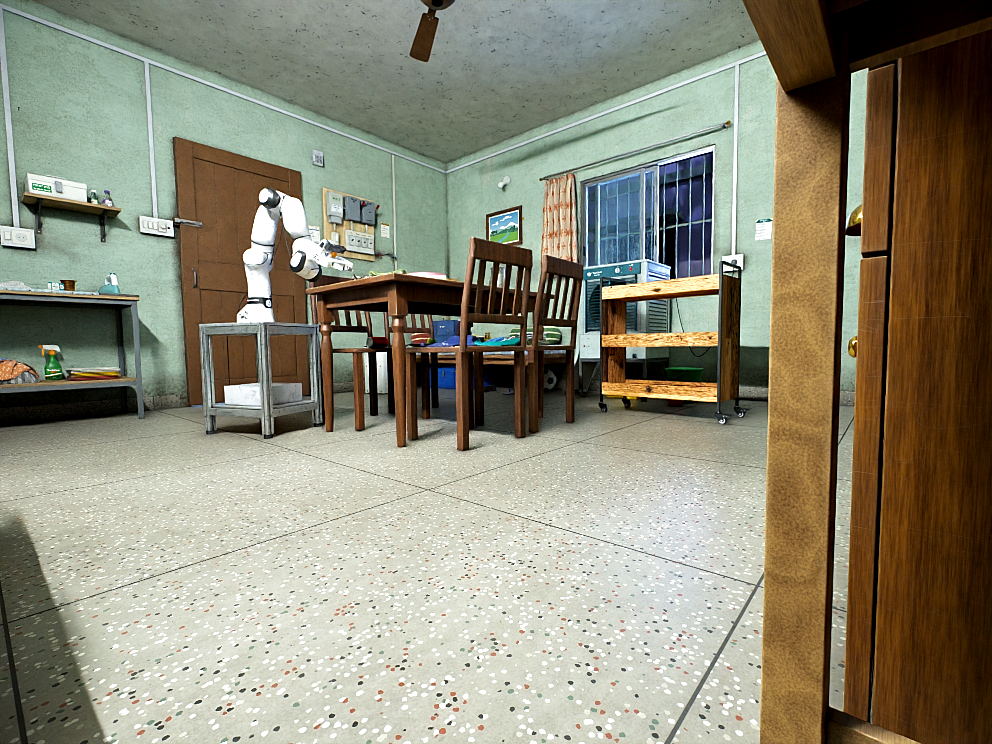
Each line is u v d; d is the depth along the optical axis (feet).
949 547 1.192
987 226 1.116
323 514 4.025
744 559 3.081
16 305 9.494
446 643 2.248
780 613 1.134
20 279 9.563
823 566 1.071
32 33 9.579
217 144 12.219
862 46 1.008
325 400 7.954
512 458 5.948
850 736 1.094
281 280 13.449
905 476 1.240
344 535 3.566
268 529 3.706
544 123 15.112
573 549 3.267
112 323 10.709
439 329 15.835
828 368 1.043
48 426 9.039
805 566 1.094
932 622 1.221
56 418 10.022
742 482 4.788
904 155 1.205
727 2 9.869
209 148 11.947
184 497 4.544
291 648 2.226
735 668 2.048
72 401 10.231
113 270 10.688
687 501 4.232
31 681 2.027
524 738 1.698
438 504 4.242
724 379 8.423
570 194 14.526
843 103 1.000
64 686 1.994
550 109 14.222
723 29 10.709
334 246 7.394
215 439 7.488
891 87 1.218
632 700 1.872
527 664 2.092
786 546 1.118
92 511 4.180
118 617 2.506
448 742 1.685
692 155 12.417
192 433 8.060
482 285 6.350
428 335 16.975
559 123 14.839
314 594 2.714
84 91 10.213
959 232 1.147
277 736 1.721
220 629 2.386
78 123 10.154
